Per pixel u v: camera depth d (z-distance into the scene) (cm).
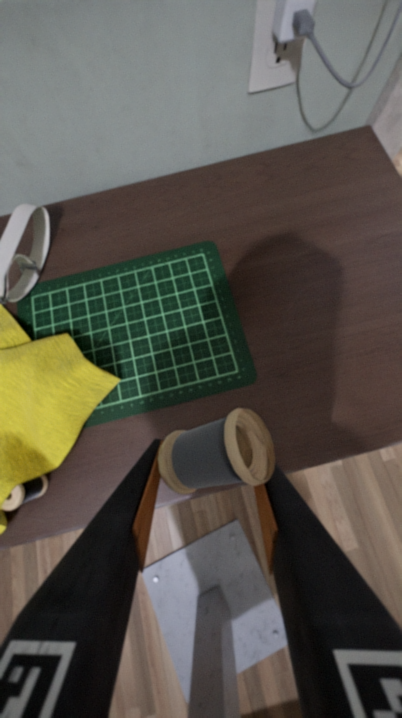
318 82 34.5
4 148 32.8
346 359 30.2
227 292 32.9
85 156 36.1
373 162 37.3
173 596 95.2
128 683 90.3
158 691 89.4
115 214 37.4
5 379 27.9
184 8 25.4
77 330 32.7
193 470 9.0
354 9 28.5
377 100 38.5
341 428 28.2
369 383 29.3
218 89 32.5
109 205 37.8
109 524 7.2
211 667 66.0
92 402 28.9
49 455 27.7
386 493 101.3
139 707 88.5
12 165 34.9
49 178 37.8
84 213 37.7
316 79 34.1
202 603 90.2
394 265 32.9
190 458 9.1
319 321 31.5
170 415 29.6
